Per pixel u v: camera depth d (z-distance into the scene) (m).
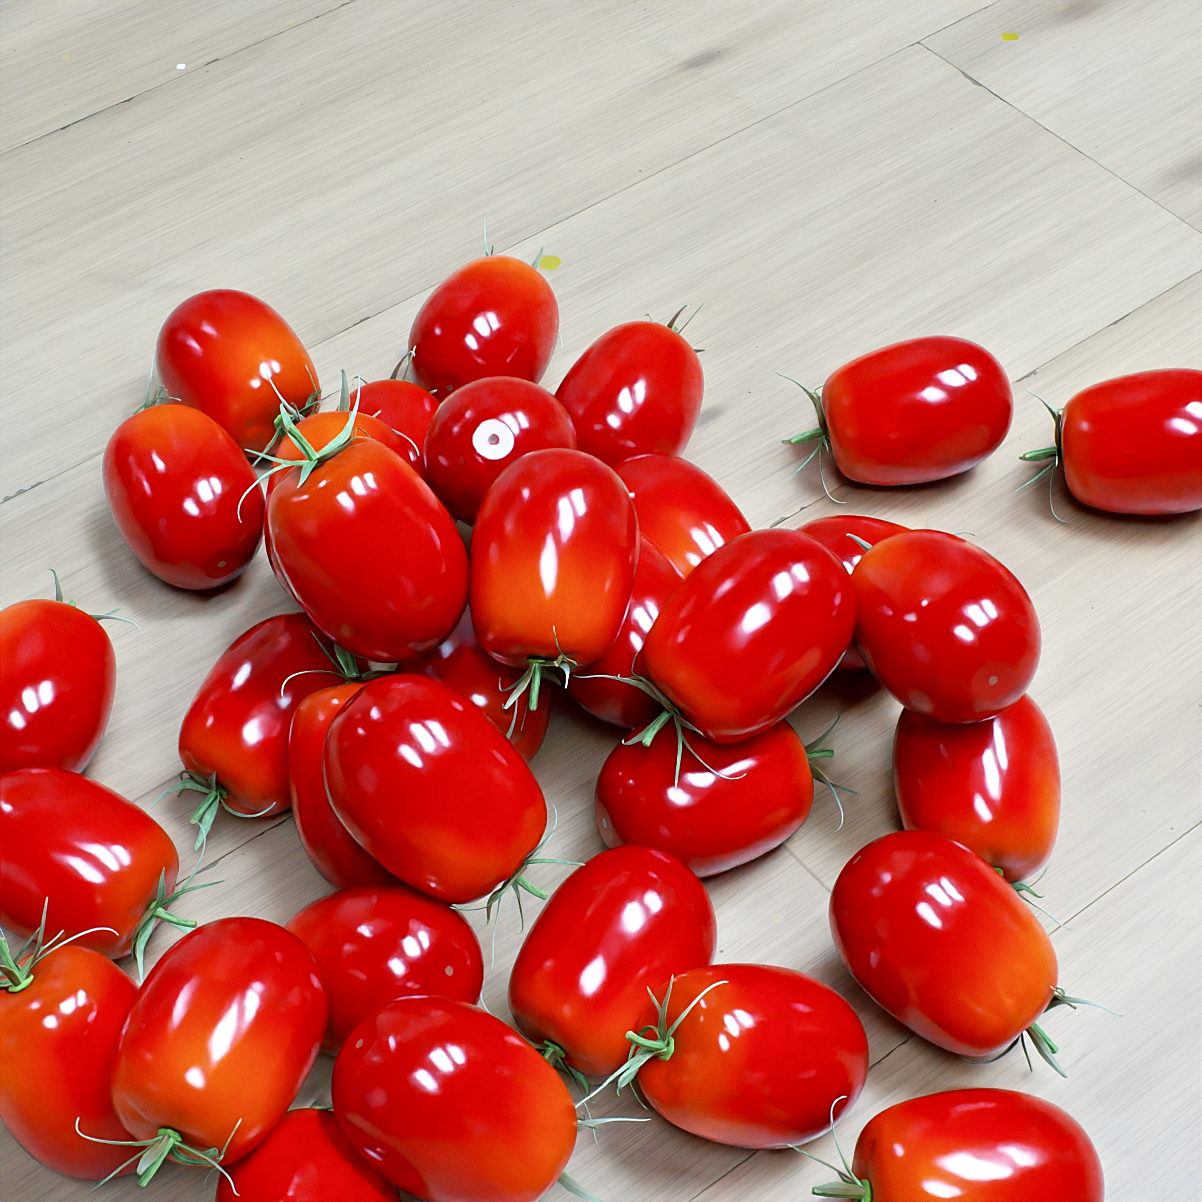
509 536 0.687
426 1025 0.614
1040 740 0.720
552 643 0.684
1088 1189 0.623
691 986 0.644
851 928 0.662
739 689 0.681
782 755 0.718
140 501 0.794
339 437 0.691
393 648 0.692
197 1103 0.600
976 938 0.650
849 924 0.663
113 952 0.701
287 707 0.730
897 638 0.685
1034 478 0.838
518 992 0.672
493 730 0.662
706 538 0.775
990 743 0.711
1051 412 0.849
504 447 0.749
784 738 0.722
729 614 0.681
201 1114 0.601
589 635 0.688
